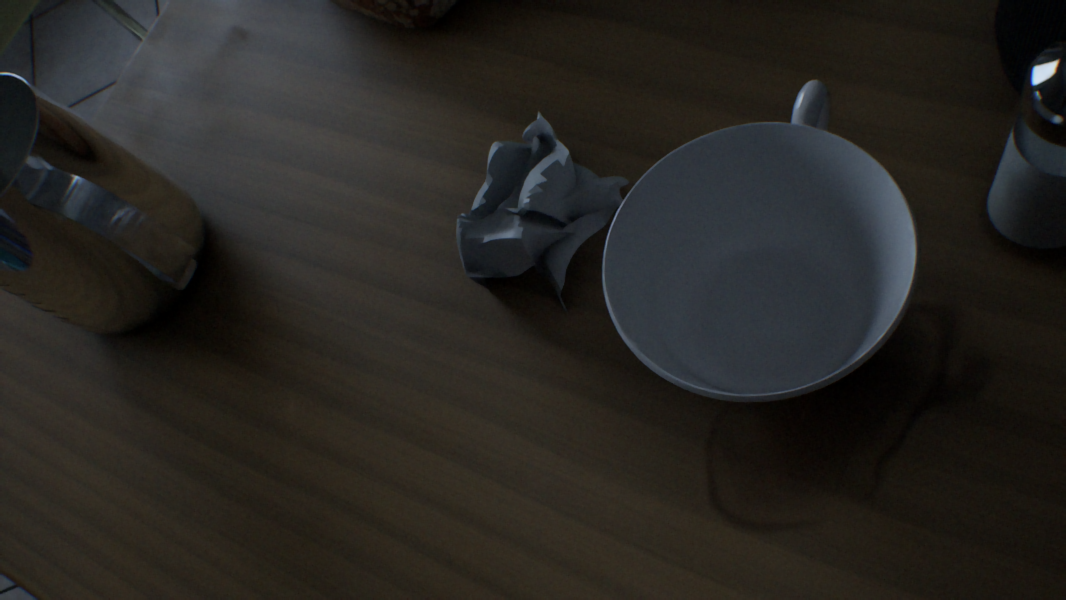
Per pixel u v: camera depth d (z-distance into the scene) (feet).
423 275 1.326
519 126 1.369
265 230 1.462
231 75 1.627
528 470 1.159
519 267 1.197
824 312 1.074
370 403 1.275
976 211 1.092
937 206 1.110
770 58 1.267
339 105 1.511
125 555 1.317
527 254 1.170
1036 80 0.847
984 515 0.968
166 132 1.629
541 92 1.379
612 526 1.097
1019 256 1.056
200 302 1.451
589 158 1.306
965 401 1.017
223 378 1.378
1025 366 1.010
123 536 1.331
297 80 1.566
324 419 1.290
